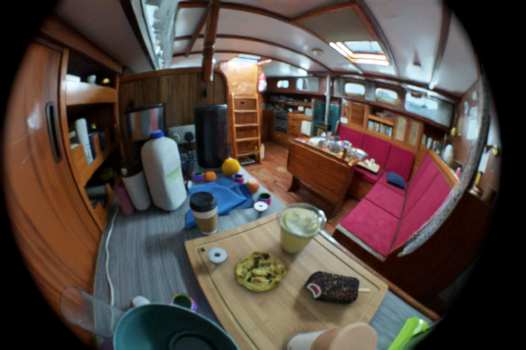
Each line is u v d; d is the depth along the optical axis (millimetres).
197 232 348
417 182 873
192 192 505
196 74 661
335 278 169
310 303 152
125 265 183
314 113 2672
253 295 181
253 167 2841
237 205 456
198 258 252
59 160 106
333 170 1363
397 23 257
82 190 185
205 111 560
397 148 1505
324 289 153
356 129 2261
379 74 1250
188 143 777
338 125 2542
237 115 2801
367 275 169
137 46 312
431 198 382
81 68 211
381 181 1449
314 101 2572
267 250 288
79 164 187
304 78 2950
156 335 58
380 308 86
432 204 335
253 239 319
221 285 198
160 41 346
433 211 293
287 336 94
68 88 108
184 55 1473
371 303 103
